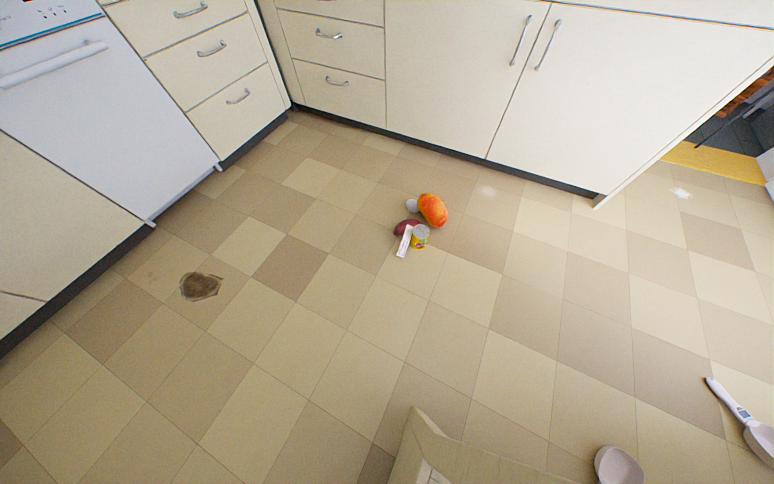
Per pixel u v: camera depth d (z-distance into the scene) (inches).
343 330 35.63
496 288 38.86
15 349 34.66
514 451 28.26
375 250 42.80
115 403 31.11
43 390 31.94
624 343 34.34
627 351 33.79
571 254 42.01
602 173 41.28
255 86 50.19
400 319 36.40
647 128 33.92
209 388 31.89
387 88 46.94
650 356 33.43
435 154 56.33
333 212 47.44
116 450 28.63
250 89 49.46
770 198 48.32
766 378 31.92
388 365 33.14
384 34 39.78
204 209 48.15
